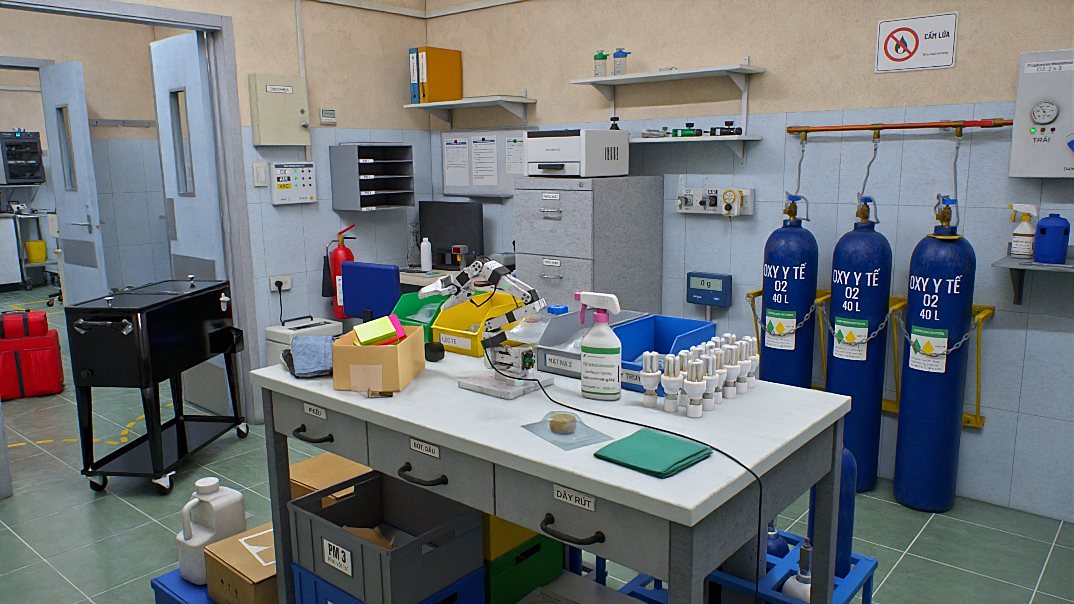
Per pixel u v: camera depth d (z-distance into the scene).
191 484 3.491
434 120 4.965
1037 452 3.055
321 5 4.307
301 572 1.992
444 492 1.574
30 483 3.527
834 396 1.686
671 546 1.226
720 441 1.431
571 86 4.238
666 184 3.947
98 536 3.016
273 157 4.183
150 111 5.984
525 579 2.136
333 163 4.432
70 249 5.512
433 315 2.177
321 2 4.305
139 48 5.874
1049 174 2.770
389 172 4.735
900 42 3.151
